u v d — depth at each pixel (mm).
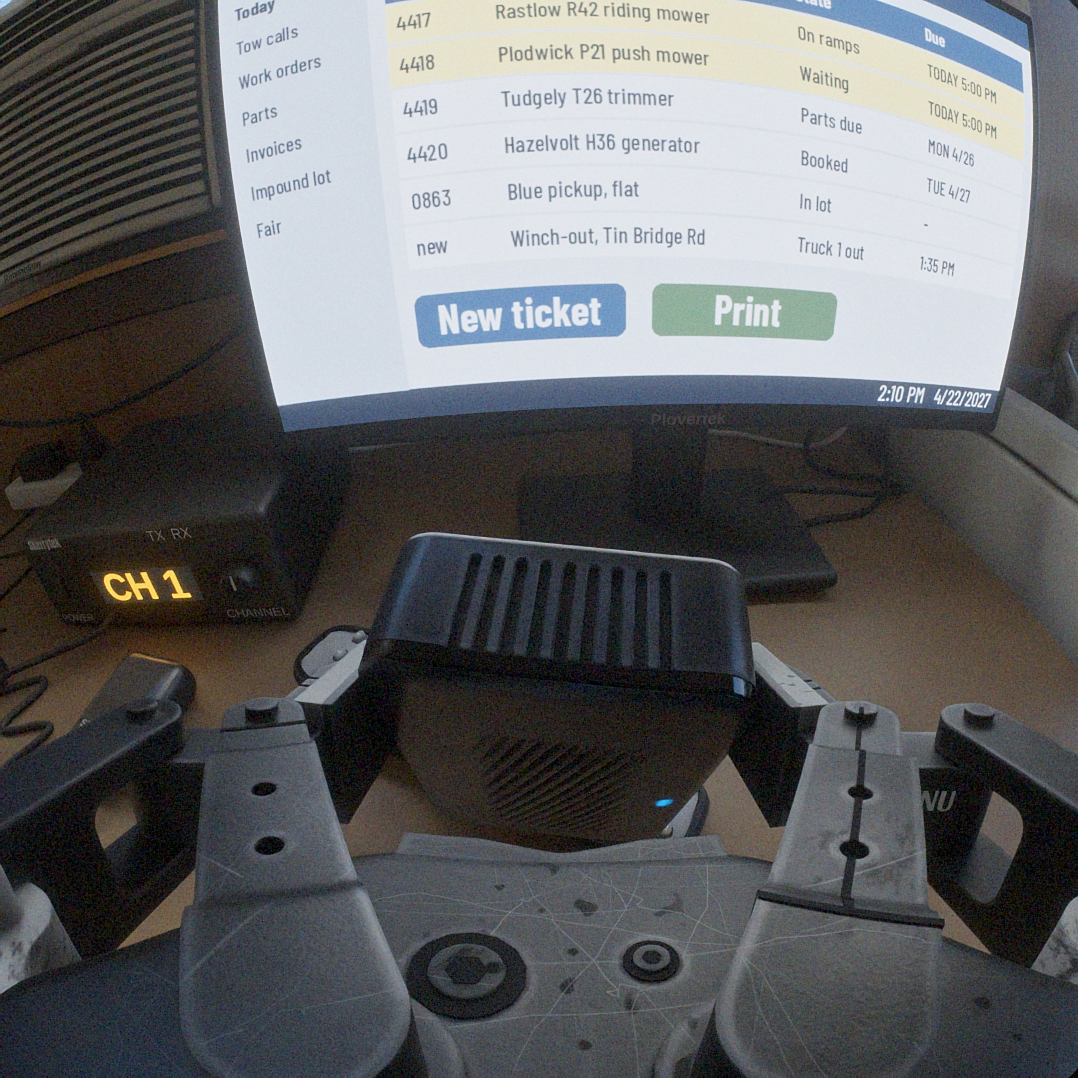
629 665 82
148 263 431
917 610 329
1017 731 53
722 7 182
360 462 536
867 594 347
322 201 244
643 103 218
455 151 233
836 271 265
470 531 427
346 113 217
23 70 223
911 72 187
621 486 446
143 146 317
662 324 288
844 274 266
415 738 102
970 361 290
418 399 312
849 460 519
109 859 54
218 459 352
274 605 327
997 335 277
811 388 308
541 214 254
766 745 83
